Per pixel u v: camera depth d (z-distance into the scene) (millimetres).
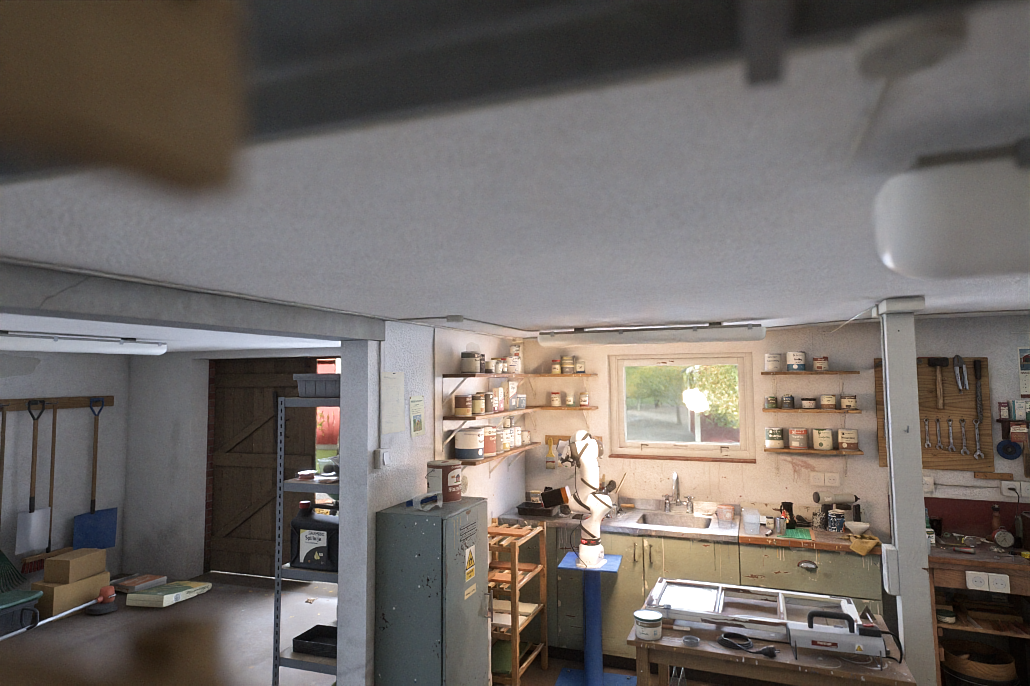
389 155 834
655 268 1719
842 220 1215
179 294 2011
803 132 774
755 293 2264
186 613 177
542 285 2012
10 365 5489
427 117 692
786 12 351
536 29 422
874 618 2791
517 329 3713
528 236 1315
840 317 3676
